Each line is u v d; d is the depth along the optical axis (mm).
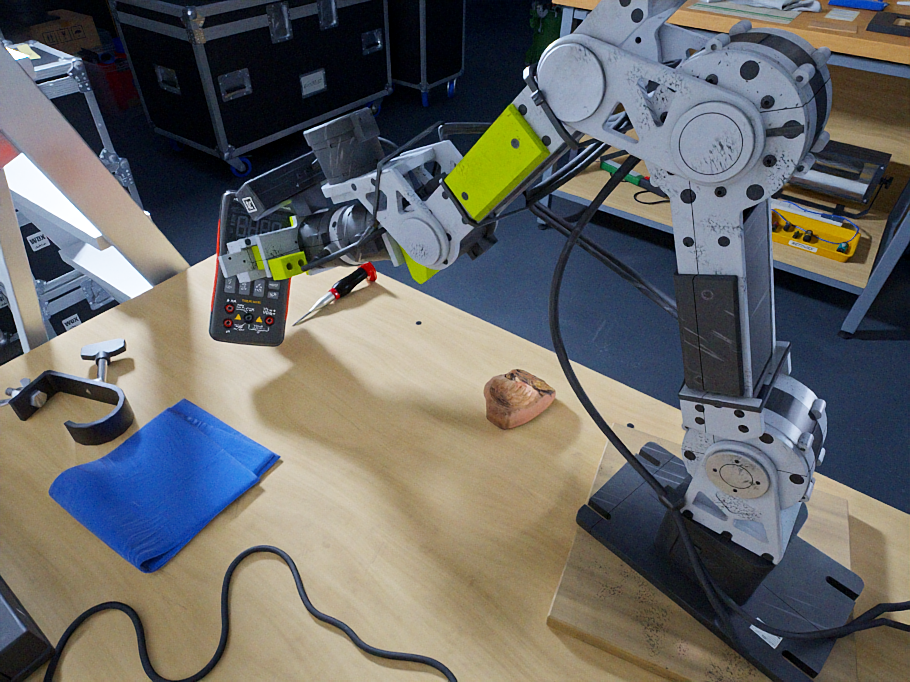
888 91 2099
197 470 587
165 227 2479
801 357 1947
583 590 491
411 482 590
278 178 552
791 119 281
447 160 506
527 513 566
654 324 2061
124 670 454
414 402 672
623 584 496
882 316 2124
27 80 627
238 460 598
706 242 338
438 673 457
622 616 475
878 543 550
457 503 572
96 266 1106
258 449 609
